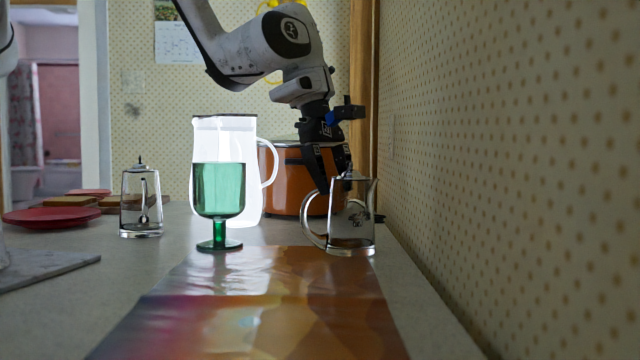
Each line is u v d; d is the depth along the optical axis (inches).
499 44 23.82
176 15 114.27
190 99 115.99
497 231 23.94
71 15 293.85
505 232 22.95
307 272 33.72
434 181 36.22
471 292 27.74
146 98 115.82
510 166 22.42
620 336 14.38
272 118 116.62
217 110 116.29
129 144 116.59
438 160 35.12
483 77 26.01
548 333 18.74
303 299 27.88
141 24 114.50
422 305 27.71
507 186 22.75
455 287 30.81
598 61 15.57
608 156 15.02
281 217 54.38
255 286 30.65
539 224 19.54
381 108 63.87
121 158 116.82
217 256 37.70
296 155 51.86
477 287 26.75
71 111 330.63
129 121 116.18
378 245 41.77
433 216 36.45
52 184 304.73
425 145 39.15
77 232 45.93
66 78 328.90
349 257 37.70
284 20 36.38
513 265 22.02
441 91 34.42
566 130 17.51
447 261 32.65
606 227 15.10
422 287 30.84
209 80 115.72
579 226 16.62
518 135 21.57
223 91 115.97
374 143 67.14
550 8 18.73
